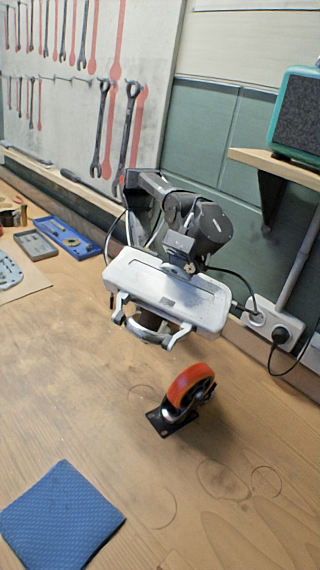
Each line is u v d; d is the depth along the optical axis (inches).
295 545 15.82
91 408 22.16
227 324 30.53
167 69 25.26
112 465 18.77
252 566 14.69
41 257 37.40
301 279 24.47
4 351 24.86
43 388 22.72
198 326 16.25
